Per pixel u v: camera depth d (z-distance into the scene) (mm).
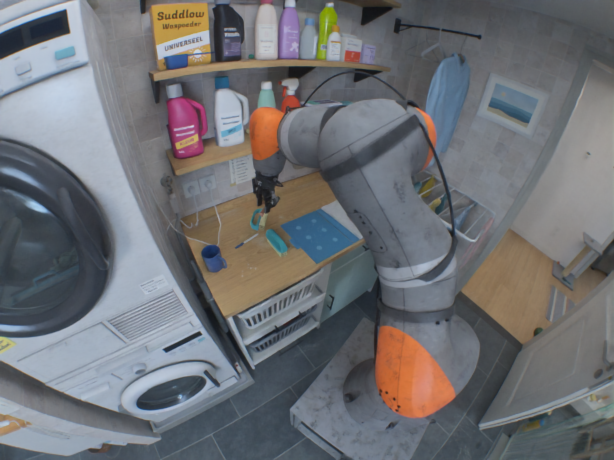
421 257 309
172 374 750
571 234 2109
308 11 877
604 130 1406
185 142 799
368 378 543
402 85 1573
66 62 198
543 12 661
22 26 123
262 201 873
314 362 1541
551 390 758
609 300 748
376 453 511
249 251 1086
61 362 437
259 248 1104
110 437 696
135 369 627
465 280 1850
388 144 271
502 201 1384
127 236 427
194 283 1483
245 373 1360
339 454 1001
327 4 811
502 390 1255
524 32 814
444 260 307
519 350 1539
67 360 450
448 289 316
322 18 848
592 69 1247
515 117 1092
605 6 282
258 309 1063
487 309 1874
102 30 382
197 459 990
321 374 695
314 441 1054
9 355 310
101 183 338
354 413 580
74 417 519
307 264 1050
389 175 278
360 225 334
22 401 333
